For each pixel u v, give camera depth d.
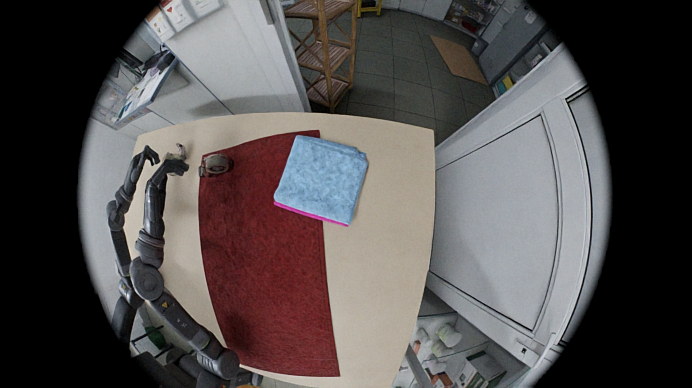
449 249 0.799
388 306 0.318
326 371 0.286
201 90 0.597
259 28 0.308
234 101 0.752
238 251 0.325
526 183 0.352
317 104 1.240
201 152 0.357
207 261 0.319
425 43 1.389
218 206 0.336
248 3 0.202
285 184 0.317
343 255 0.331
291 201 0.311
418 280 0.325
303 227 0.334
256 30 0.313
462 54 1.391
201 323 0.295
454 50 1.393
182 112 0.772
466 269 0.622
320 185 0.321
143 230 0.140
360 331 0.309
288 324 0.306
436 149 1.107
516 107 0.344
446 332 0.576
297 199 0.312
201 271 0.318
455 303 0.609
